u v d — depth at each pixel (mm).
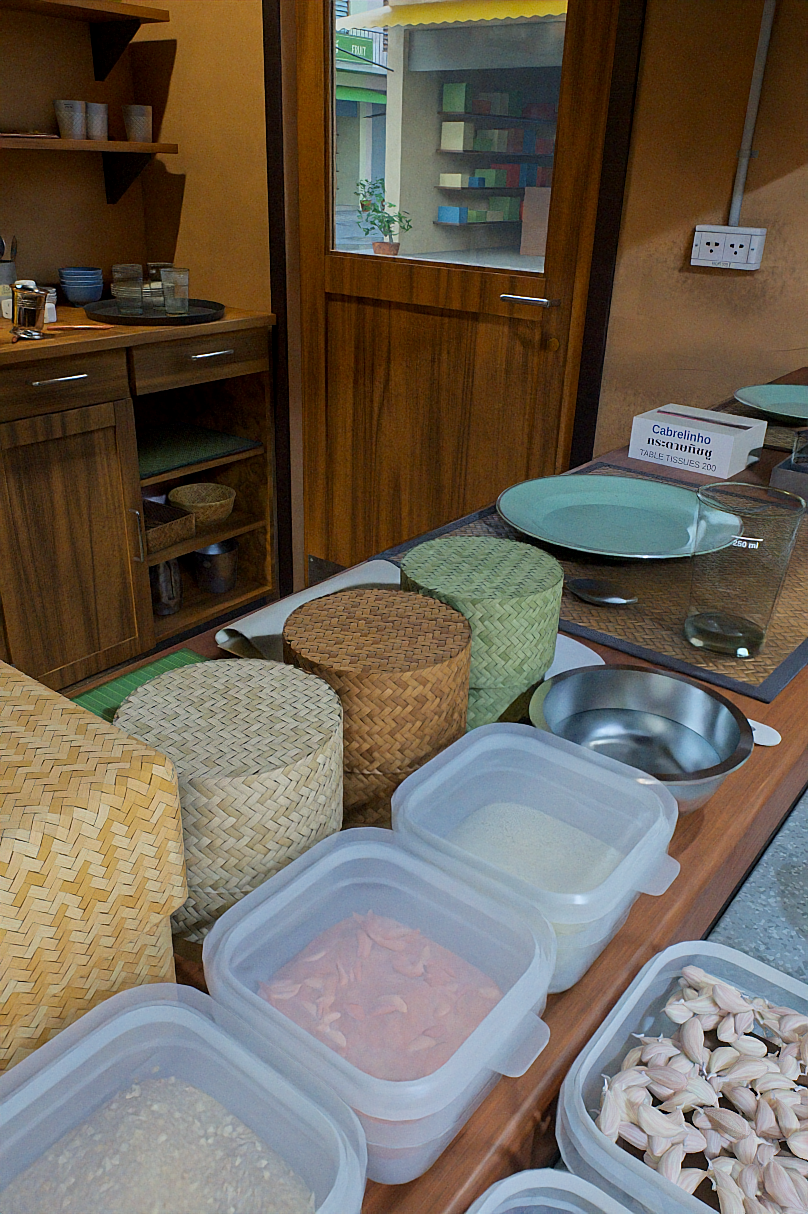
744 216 1718
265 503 2734
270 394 2630
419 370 2349
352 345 2456
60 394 2073
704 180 1741
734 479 1084
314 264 2432
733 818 516
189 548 2548
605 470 1093
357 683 441
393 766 461
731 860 506
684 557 855
